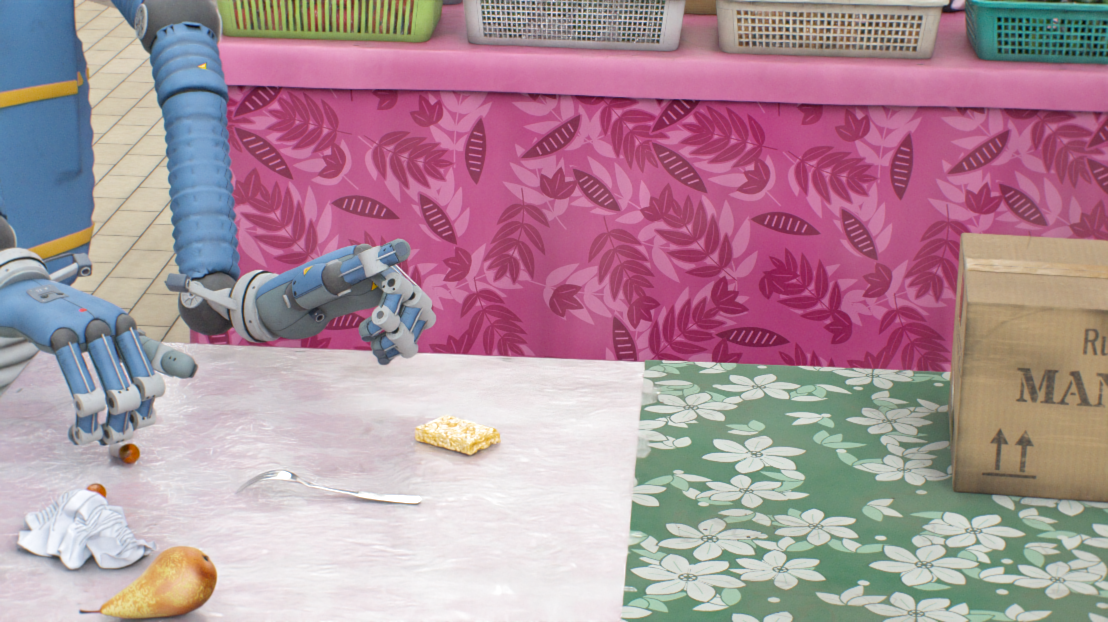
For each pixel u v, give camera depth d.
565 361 3.025
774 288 4.541
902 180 4.471
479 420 2.816
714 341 4.585
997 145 4.437
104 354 2.599
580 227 4.526
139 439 2.733
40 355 3.006
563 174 4.502
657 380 2.959
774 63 4.416
